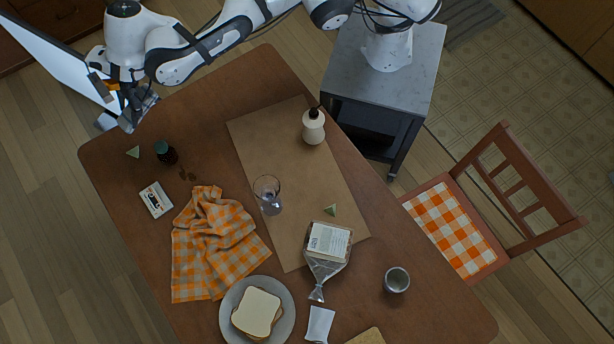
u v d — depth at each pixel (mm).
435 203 1588
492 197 2051
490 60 2340
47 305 1853
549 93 2266
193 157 1357
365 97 1479
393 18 1311
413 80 1506
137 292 1876
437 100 2245
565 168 2110
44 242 1953
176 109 1420
